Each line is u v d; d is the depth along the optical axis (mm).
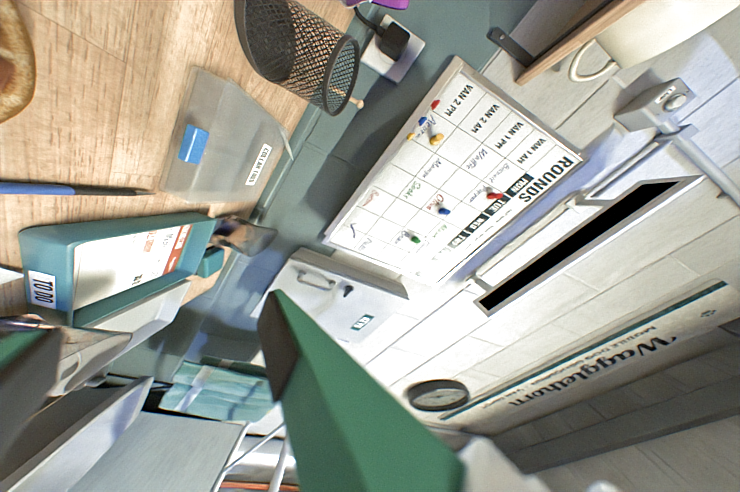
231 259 414
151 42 106
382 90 283
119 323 233
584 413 809
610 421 700
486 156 319
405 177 331
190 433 577
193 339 540
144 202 164
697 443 602
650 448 654
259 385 400
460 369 662
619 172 354
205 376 375
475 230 386
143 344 539
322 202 361
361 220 366
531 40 262
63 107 95
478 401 760
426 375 673
